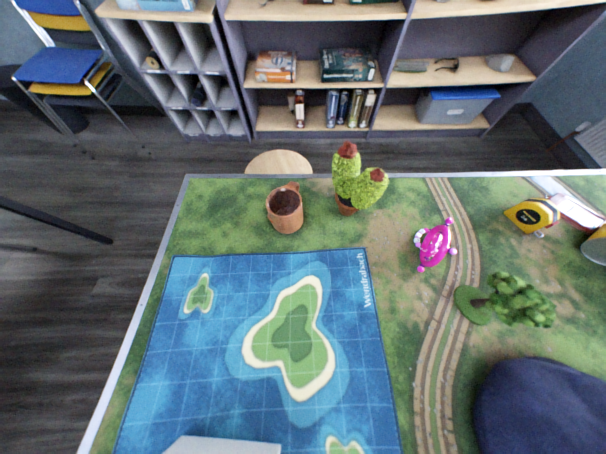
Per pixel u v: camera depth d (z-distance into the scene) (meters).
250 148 1.883
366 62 1.450
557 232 0.496
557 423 0.281
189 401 0.351
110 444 0.333
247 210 0.527
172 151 1.864
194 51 1.331
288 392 0.355
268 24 1.450
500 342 0.392
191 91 1.625
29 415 1.050
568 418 0.284
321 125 1.835
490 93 1.611
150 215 1.554
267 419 0.340
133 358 0.382
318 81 1.502
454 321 0.407
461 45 1.572
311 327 0.400
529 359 0.346
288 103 1.950
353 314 0.410
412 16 1.170
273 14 1.165
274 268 0.453
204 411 0.345
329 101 1.596
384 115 1.894
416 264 0.460
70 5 1.359
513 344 0.391
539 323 0.309
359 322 0.403
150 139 1.934
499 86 1.740
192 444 0.312
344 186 0.429
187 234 0.496
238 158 1.825
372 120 1.736
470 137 1.935
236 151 1.865
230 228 0.503
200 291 0.432
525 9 1.172
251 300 0.423
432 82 1.484
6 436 1.022
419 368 0.372
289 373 0.367
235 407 0.347
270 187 0.561
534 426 0.286
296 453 0.322
